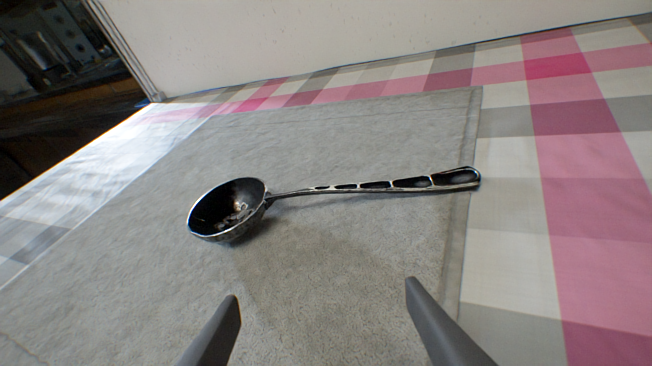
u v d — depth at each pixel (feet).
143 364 0.603
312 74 1.725
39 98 6.253
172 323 0.660
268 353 0.544
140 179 1.303
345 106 1.247
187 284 0.737
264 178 1.005
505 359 0.439
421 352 0.472
